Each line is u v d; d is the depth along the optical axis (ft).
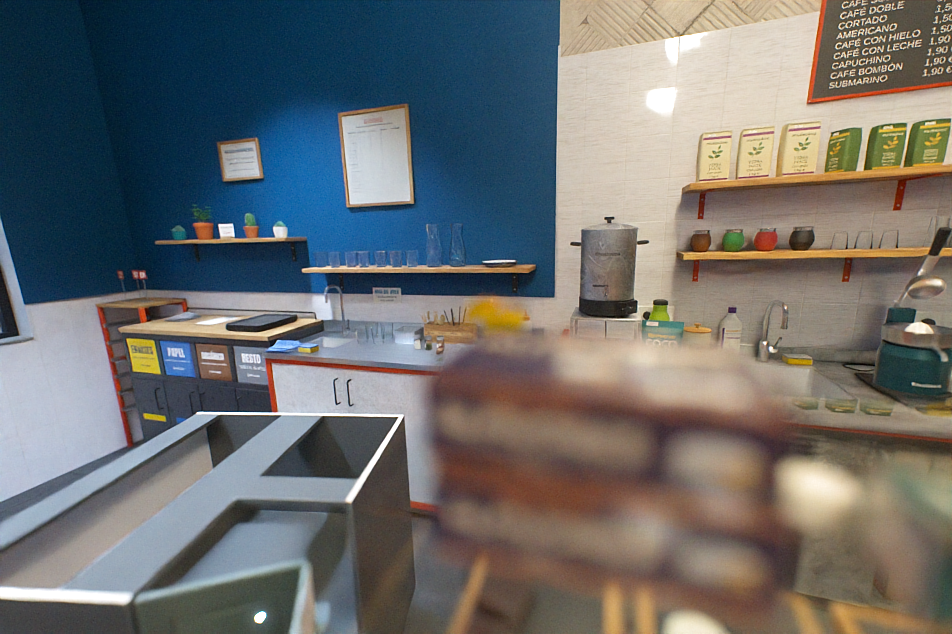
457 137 7.638
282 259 9.451
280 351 7.718
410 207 8.213
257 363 8.213
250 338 8.066
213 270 10.163
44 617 2.815
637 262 7.117
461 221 7.944
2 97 8.579
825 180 5.486
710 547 0.879
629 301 6.103
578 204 7.221
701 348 1.172
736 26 6.067
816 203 6.197
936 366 4.936
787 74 6.000
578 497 0.941
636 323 6.813
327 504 3.646
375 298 8.875
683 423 0.832
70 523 3.960
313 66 8.239
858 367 6.218
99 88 10.066
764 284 6.608
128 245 10.748
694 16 6.193
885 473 0.986
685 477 0.852
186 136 9.568
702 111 6.394
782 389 6.385
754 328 6.778
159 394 9.282
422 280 8.461
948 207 5.774
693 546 0.888
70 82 9.576
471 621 1.644
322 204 8.826
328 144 8.489
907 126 5.731
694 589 0.908
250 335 8.058
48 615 2.808
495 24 7.050
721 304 6.853
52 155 9.309
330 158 8.541
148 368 9.242
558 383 0.938
